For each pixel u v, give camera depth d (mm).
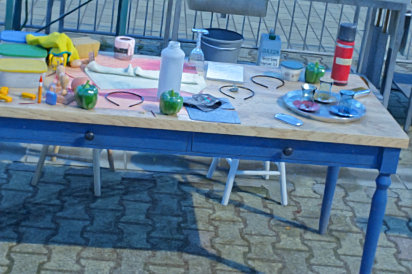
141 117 3180
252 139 3297
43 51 3526
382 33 5961
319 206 4493
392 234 4296
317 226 4273
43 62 3392
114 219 4076
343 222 4351
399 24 5440
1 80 3277
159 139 3254
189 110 3295
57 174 4448
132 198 4303
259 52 5769
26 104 3148
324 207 4149
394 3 5400
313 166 4965
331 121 3375
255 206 4393
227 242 4007
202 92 3517
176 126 3205
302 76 3898
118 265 3700
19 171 4423
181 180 4579
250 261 3871
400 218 4478
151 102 3332
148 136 3246
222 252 3913
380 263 4005
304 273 3833
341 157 3362
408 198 4723
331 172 4091
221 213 4271
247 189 4576
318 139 3286
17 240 3788
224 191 4359
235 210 4327
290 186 4688
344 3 5363
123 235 3945
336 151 3352
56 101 3200
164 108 3203
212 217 4219
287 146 3322
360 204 4573
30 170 4462
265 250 3982
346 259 4000
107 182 4434
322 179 4824
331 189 4117
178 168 4714
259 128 3245
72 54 3570
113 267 3679
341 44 3779
